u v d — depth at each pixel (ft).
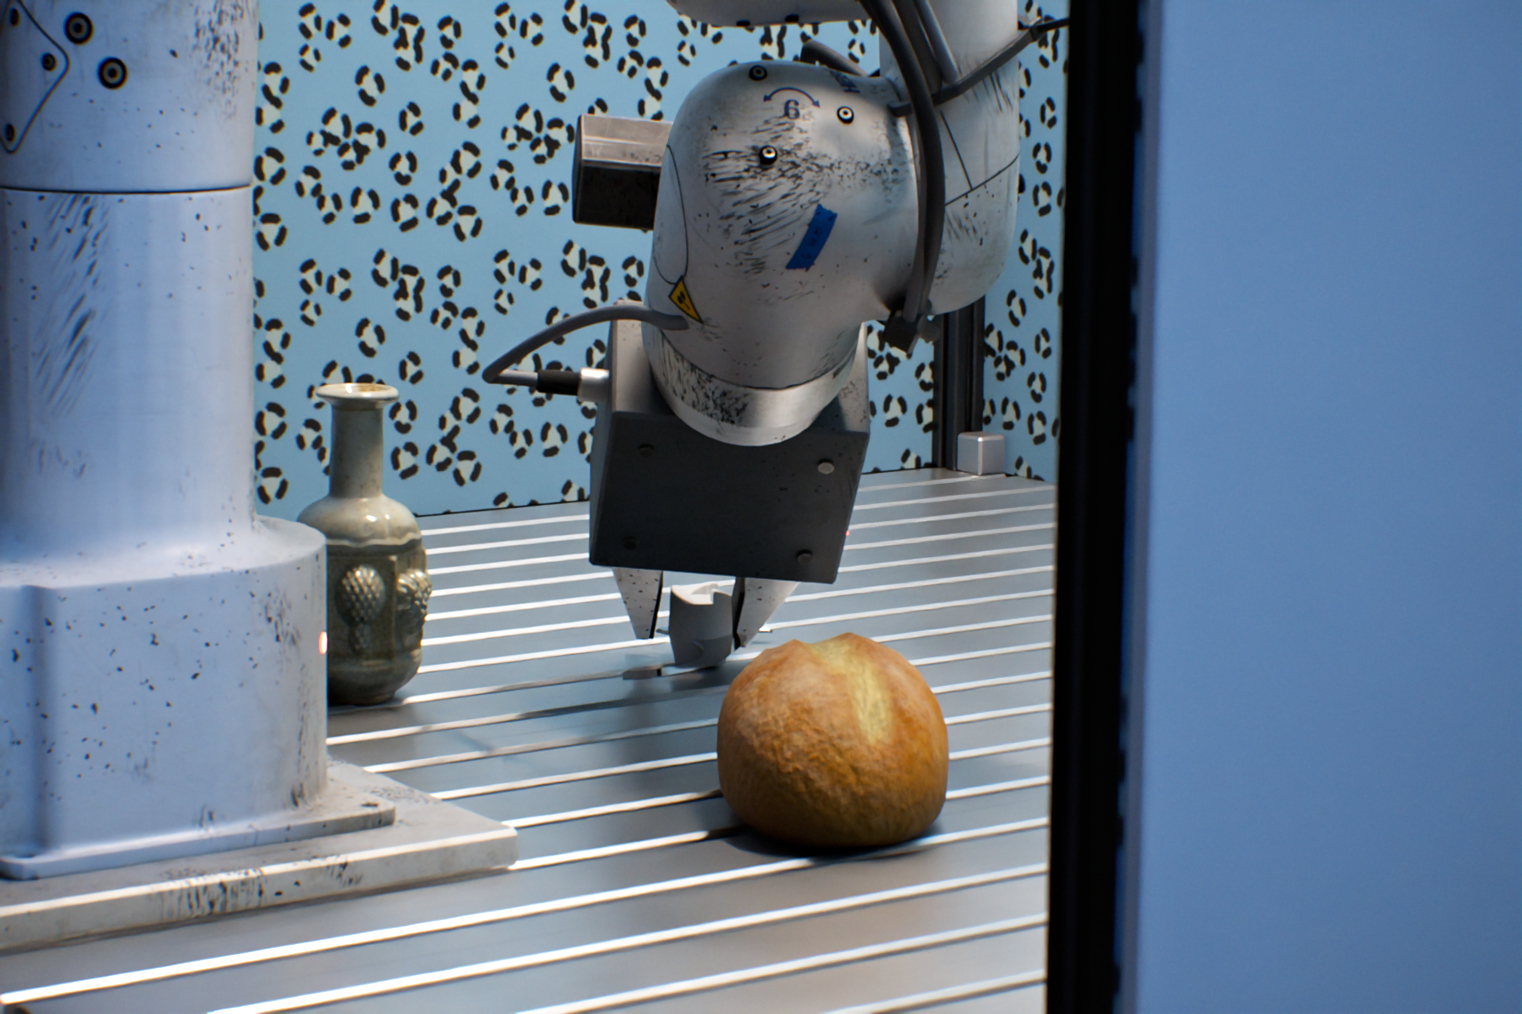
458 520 5.781
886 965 3.395
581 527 5.736
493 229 5.845
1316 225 2.019
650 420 4.333
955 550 5.587
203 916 3.531
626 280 6.004
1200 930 2.027
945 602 5.171
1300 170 2.008
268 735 3.641
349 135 5.673
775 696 3.834
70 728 3.503
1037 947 3.462
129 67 3.549
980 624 5.021
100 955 3.385
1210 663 2.009
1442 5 2.057
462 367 5.839
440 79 5.757
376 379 5.750
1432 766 2.121
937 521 5.847
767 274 4.075
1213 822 2.024
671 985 3.324
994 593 5.243
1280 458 2.023
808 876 3.701
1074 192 2.009
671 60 6.008
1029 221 6.262
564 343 5.947
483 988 3.303
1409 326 2.070
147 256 3.580
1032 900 3.626
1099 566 2.035
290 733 3.670
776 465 4.399
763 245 4.050
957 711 4.471
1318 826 2.072
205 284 3.618
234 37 3.617
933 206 3.965
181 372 3.611
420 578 4.457
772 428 4.308
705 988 3.341
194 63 3.580
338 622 4.416
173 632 3.556
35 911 3.406
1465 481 2.111
